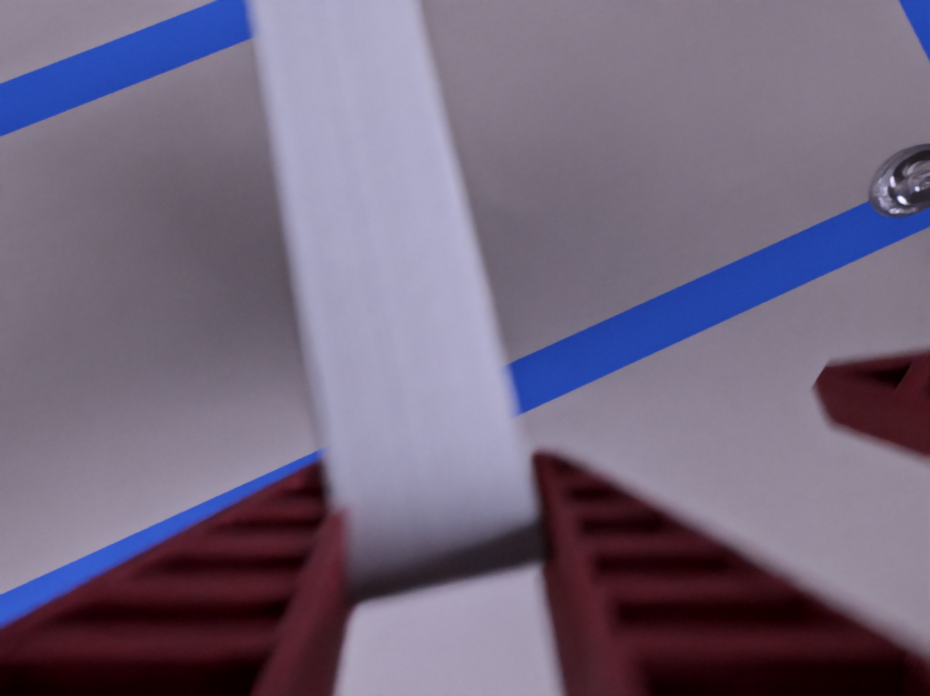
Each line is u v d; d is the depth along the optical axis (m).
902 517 0.545
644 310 0.551
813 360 0.554
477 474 0.102
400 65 0.121
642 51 0.573
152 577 0.083
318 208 0.114
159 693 0.072
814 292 0.560
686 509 0.537
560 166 0.560
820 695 0.072
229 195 0.544
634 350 0.548
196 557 0.091
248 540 0.092
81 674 0.071
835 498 0.544
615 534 0.102
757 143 0.570
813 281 0.561
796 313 0.558
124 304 0.532
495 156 0.558
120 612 0.081
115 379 0.526
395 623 0.518
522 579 0.526
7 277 0.529
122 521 0.516
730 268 0.558
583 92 0.567
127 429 0.522
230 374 0.530
